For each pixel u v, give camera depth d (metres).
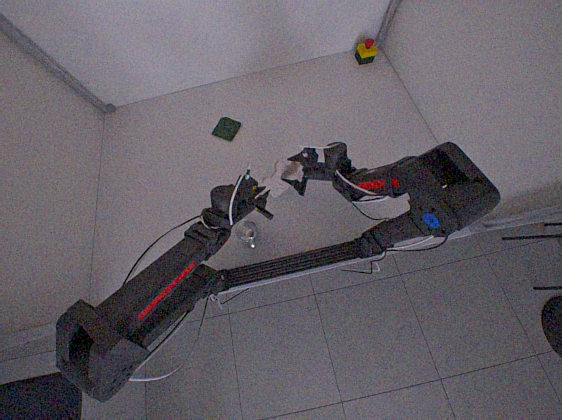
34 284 0.521
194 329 1.362
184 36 0.722
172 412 1.223
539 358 1.156
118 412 1.243
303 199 0.705
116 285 0.663
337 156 0.483
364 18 0.798
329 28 0.806
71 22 0.613
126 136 0.862
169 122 0.866
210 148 0.805
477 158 0.604
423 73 0.720
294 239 0.663
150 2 0.614
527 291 1.270
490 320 1.238
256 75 0.913
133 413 1.236
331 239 0.654
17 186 0.533
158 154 0.817
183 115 0.872
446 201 0.248
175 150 0.817
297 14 0.735
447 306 1.283
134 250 0.696
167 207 0.738
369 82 0.847
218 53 0.805
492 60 0.506
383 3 0.760
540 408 1.084
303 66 0.907
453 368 1.179
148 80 0.843
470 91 0.578
